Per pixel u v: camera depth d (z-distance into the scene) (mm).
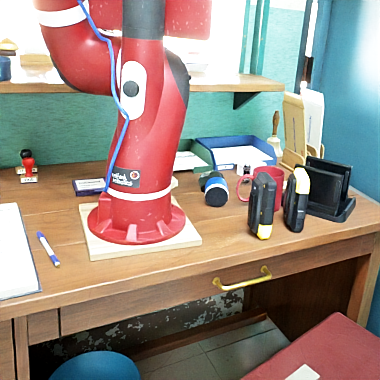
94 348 1549
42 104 1215
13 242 830
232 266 930
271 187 923
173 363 1584
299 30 1573
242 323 1638
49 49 906
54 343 1463
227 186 1127
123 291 790
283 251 969
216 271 912
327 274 1370
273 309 1655
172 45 11825
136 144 848
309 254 1044
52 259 807
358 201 1227
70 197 1070
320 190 1107
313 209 1110
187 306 1707
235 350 1670
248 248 927
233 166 1364
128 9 795
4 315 692
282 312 1603
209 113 1491
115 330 1571
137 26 799
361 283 1219
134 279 794
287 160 1420
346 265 1293
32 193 1069
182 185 1209
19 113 1192
